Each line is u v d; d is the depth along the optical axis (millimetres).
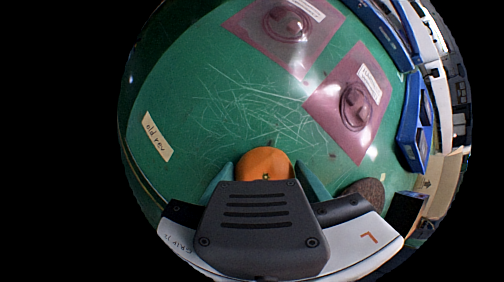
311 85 194
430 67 280
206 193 70
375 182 207
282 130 173
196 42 134
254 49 166
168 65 117
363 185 193
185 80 129
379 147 246
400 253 1185
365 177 226
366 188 194
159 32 571
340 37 231
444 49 946
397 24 1547
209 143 138
